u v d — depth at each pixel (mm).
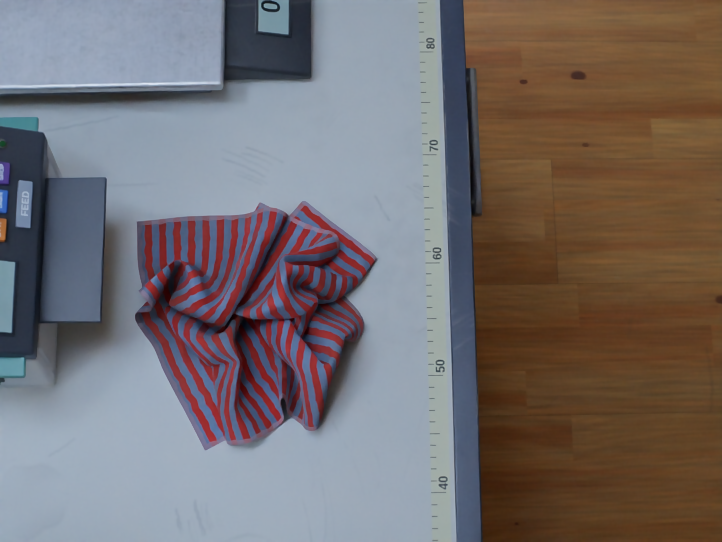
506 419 2310
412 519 1364
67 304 1324
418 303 1421
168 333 1405
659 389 2324
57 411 1390
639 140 2441
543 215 2404
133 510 1364
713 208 2409
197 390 1394
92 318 1320
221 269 1416
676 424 2308
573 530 2262
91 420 1388
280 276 1365
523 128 2446
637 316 2357
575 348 2342
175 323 1389
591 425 2308
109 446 1381
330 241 1418
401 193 1452
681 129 2447
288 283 1367
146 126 1471
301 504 1367
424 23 1503
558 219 2402
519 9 2507
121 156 1462
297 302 1372
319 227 1441
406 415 1391
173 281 1410
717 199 2413
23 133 1339
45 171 1350
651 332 2350
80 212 1348
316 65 1490
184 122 1472
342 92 1481
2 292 1292
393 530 1361
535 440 2301
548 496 2277
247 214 1441
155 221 1442
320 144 1466
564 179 2421
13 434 1384
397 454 1380
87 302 1324
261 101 1478
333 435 1385
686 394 2322
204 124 1471
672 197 2414
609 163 2429
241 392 1385
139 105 1477
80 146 1464
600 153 2434
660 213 2406
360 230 1441
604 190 2416
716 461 2292
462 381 1400
